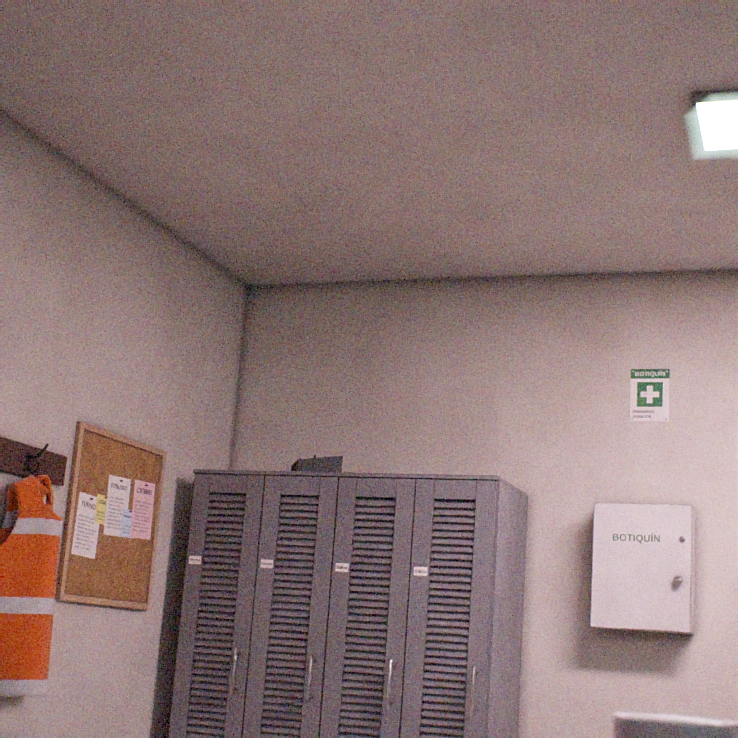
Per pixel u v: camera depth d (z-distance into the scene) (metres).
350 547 4.421
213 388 5.069
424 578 4.303
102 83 3.485
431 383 5.000
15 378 3.789
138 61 3.334
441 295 5.077
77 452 4.080
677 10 2.875
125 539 4.376
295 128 3.700
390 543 4.387
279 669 4.409
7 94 3.600
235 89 3.465
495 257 4.765
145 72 3.397
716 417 4.589
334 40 3.142
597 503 4.514
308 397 5.169
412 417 4.993
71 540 4.052
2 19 3.150
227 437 5.188
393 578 4.341
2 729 3.707
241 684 4.436
